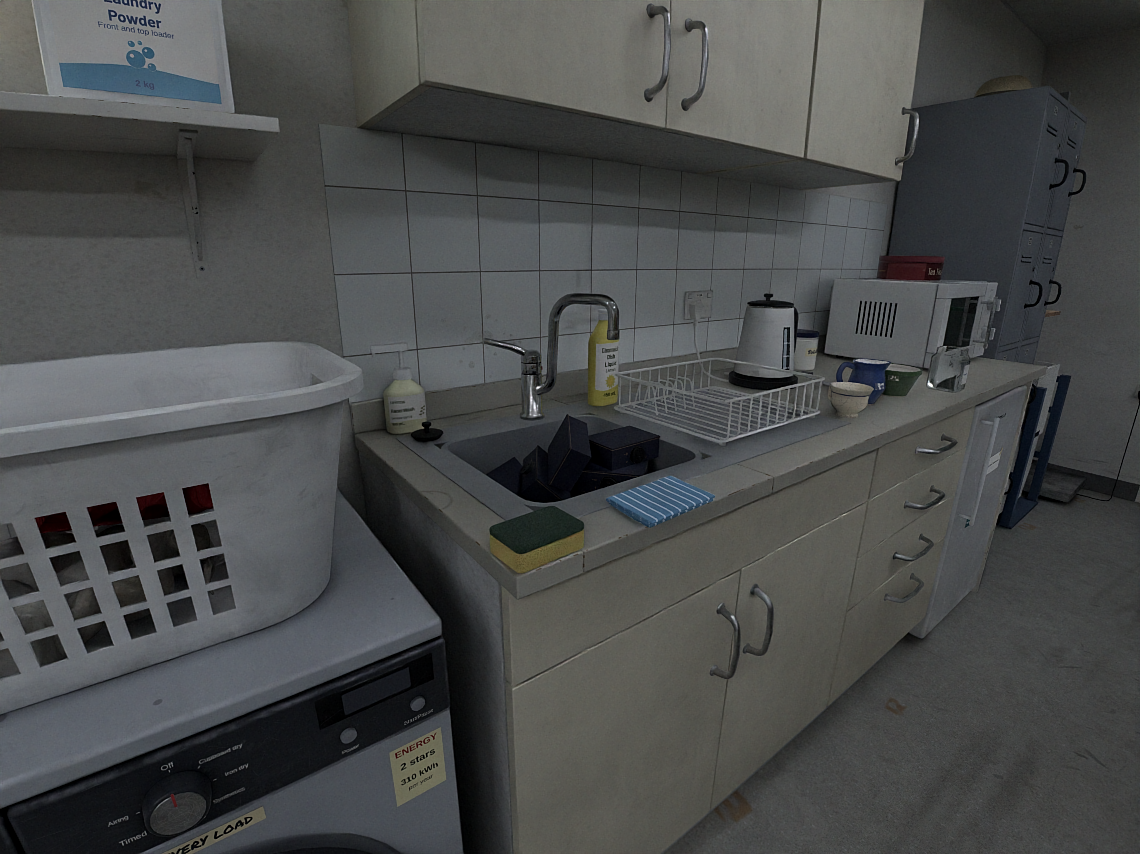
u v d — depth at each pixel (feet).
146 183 2.541
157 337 2.719
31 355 2.435
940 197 6.412
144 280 2.630
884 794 4.088
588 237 4.147
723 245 5.085
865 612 4.315
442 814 2.142
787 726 3.924
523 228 3.800
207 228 2.735
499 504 2.401
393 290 3.368
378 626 1.855
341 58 2.901
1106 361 9.168
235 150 2.492
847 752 4.471
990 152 5.920
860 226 6.488
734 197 5.019
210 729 1.518
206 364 2.425
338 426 1.850
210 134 2.164
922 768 4.296
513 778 2.287
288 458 1.660
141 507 1.671
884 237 6.950
